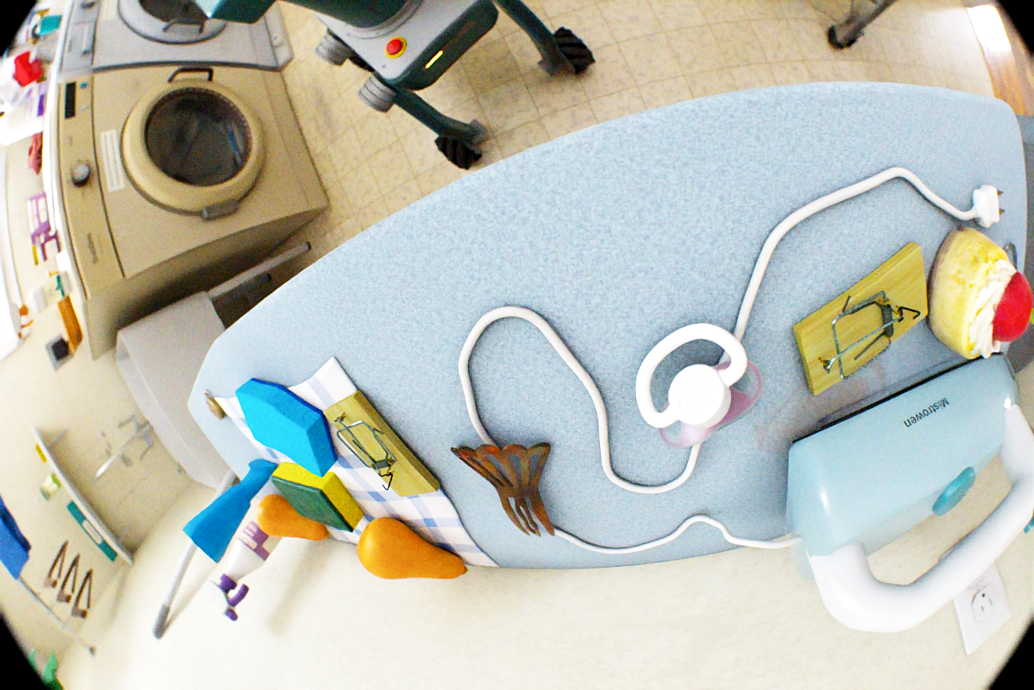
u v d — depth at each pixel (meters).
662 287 0.146
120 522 0.494
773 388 0.154
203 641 0.231
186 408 0.626
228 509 0.248
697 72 0.675
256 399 0.226
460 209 0.149
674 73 0.697
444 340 0.187
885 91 0.063
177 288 0.746
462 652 0.237
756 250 0.126
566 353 0.168
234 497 0.264
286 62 0.829
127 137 0.327
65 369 0.423
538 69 0.779
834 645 0.101
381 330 0.194
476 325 0.172
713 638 0.172
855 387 0.139
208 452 0.655
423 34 0.428
